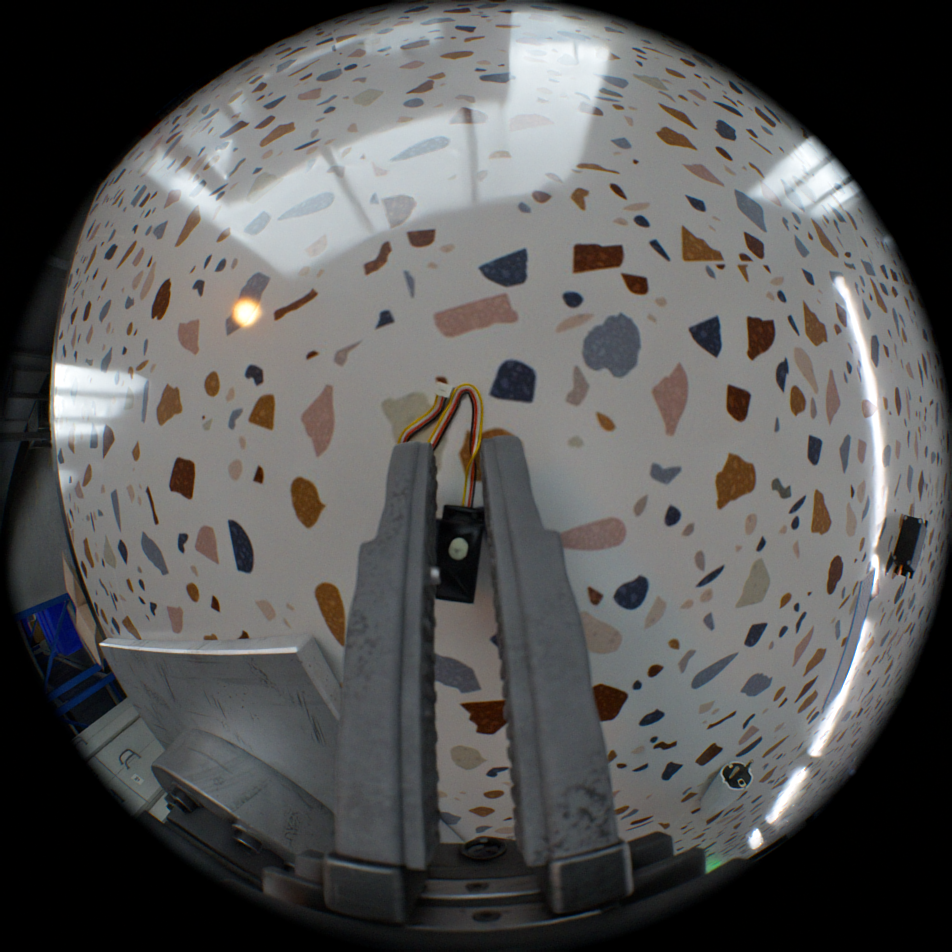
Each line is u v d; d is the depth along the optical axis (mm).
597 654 115
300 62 83
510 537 65
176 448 116
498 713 120
